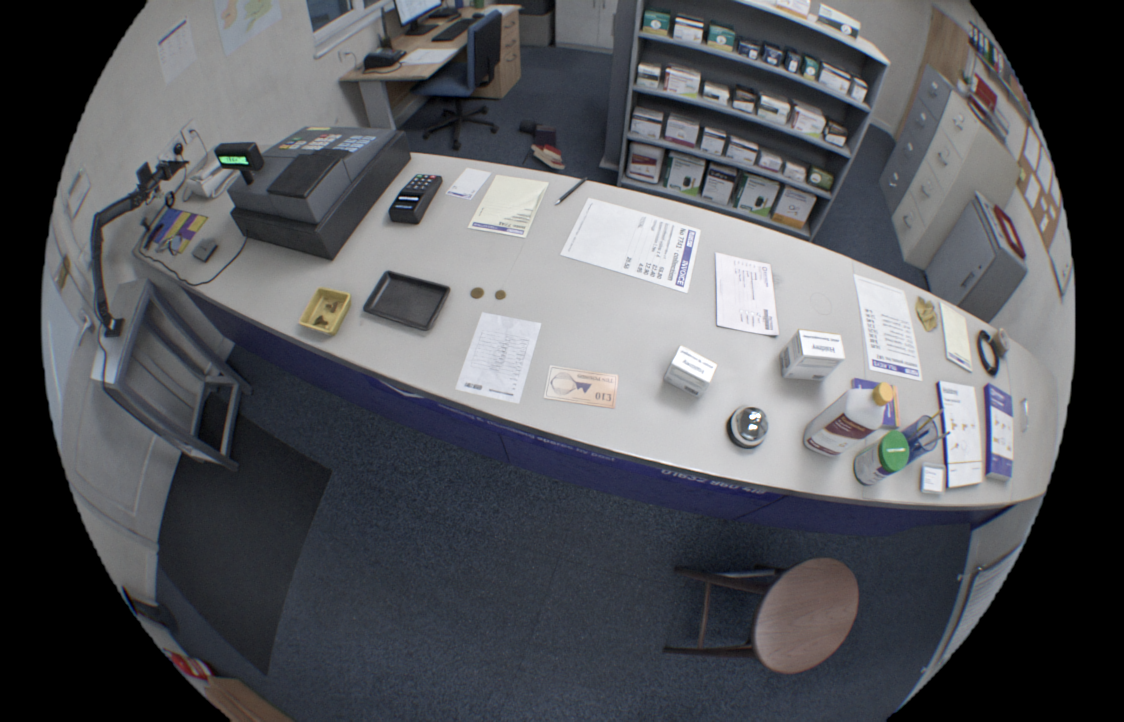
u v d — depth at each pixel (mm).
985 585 689
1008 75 721
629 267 982
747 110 1799
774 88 1855
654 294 943
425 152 2774
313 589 1306
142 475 1201
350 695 1033
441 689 1123
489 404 804
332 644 1172
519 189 1124
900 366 834
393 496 1574
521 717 1068
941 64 2021
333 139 1036
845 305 935
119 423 1062
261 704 770
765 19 1553
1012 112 1016
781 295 947
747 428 728
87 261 763
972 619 557
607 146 2542
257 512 1459
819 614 702
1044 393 706
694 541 1486
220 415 1700
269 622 1163
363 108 2509
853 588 720
